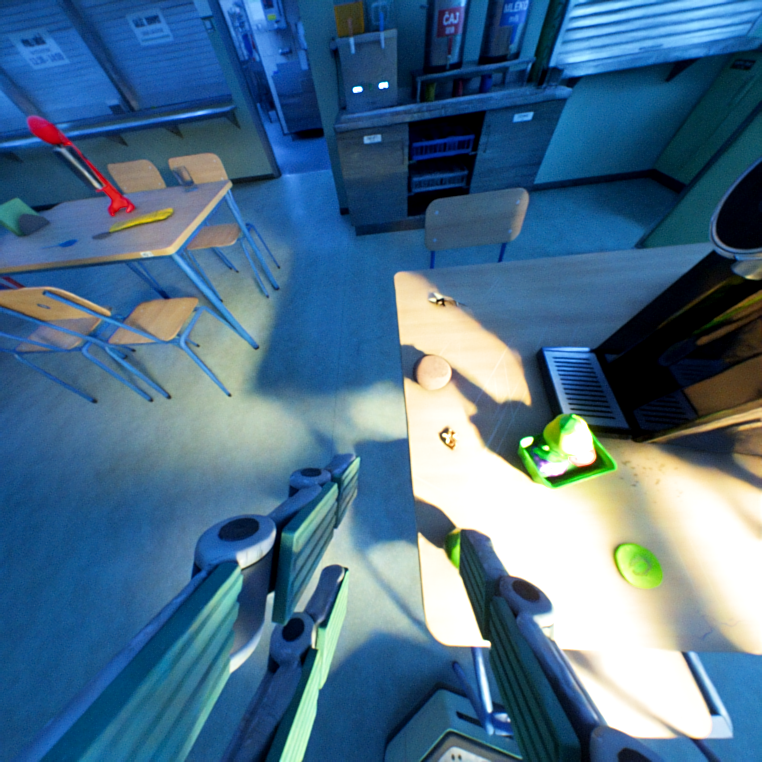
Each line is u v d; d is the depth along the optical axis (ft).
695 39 5.528
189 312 3.917
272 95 15.232
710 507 1.085
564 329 1.737
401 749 1.932
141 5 8.052
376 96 5.515
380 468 3.642
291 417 4.288
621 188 7.739
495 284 2.090
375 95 5.501
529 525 1.116
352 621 2.735
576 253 6.091
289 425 4.203
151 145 10.690
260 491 3.632
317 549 0.207
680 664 1.435
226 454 4.020
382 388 4.433
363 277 6.446
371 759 2.209
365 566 3.001
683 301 1.042
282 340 5.410
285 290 6.477
